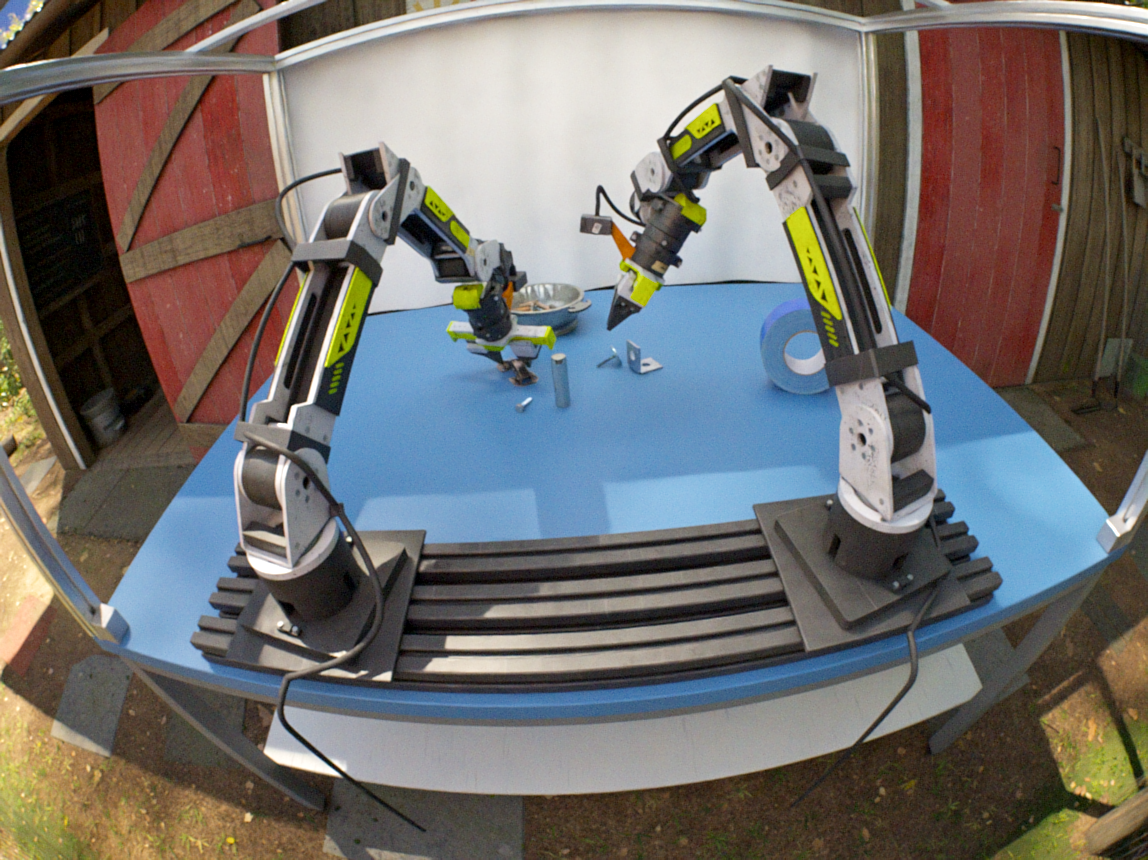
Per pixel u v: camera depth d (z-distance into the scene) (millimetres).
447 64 951
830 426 701
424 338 1085
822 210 347
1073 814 432
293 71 903
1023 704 775
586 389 842
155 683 480
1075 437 1586
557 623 443
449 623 443
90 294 2282
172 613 470
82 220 2013
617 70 974
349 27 1154
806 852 673
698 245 1194
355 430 795
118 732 838
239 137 1127
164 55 478
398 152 1055
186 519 622
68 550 1470
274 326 1477
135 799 676
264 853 676
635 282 657
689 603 434
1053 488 510
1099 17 194
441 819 821
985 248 1599
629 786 700
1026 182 1411
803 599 411
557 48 936
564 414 785
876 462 365
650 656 391
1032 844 441
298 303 439
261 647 395
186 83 1018
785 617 405
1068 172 1339
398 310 1713
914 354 365
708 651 388
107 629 399
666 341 972
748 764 703
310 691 405
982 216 1523
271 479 366
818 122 390
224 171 1191
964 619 393
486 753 768
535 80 983
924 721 855
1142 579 870
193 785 778
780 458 653
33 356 1590
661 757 741
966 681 715
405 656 410
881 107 1343
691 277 1242
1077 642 837
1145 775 347
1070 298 1719
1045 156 1324
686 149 519
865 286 405
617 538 510
